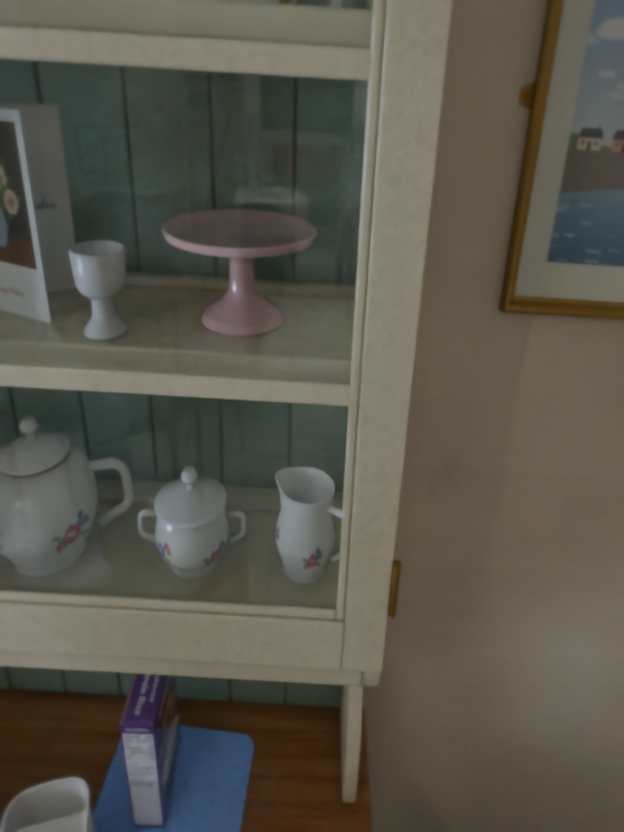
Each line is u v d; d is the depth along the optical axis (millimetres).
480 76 616
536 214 667
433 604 898
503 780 1055
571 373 746
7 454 593
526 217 663
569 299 703
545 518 833
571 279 695
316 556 611
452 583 882
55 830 687
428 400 764
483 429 780
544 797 1071
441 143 643
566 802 1075
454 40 604
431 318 721
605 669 945
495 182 657
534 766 1039
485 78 617
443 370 747
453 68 614
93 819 782
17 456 589
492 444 788
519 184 655
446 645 931
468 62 611
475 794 1071
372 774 1055
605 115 626
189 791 819
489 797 1074
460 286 705
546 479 808
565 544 850
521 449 790
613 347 731
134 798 752
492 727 1002
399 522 840
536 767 1040
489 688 966
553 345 732
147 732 704
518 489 815
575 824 1100
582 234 675
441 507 829
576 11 589
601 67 608
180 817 790
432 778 1056
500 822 1101
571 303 701
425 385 756
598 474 803
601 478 806
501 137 639
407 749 1027
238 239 488
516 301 701
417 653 938
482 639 924
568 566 866
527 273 694
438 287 706
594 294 702
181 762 852
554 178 651
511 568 869
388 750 1029
